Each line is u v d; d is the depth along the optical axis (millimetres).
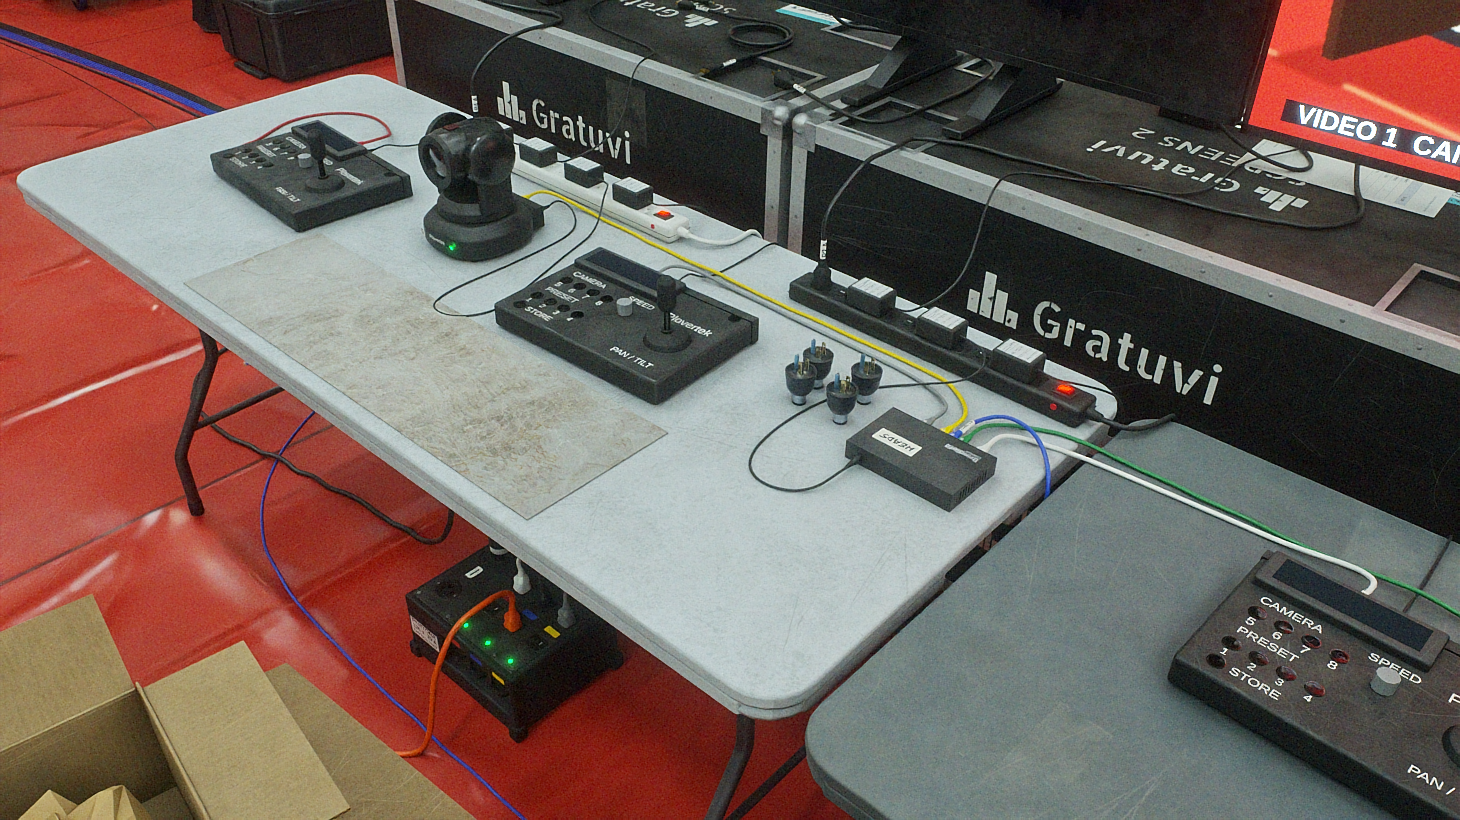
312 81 4584
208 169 2167
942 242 1811
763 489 1441
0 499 2532
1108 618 1273
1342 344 1457
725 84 2058
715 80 2074
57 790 1109
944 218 1789
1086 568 1336
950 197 1765
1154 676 1207
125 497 2544
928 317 1656
